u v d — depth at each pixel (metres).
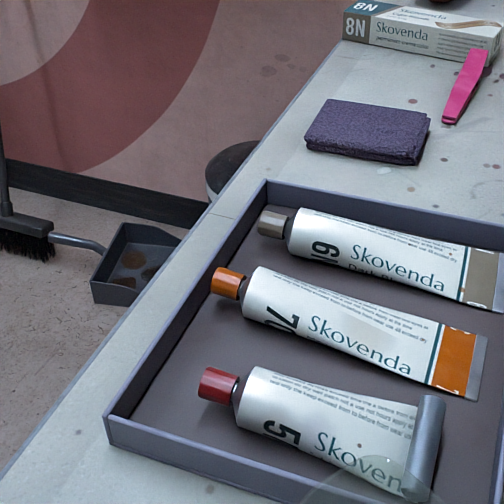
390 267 0.392
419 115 0.538
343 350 0.349
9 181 2.146
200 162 1.807
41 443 0.322
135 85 1.737
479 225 0.416
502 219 0.452
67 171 2.025
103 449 0.319
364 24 0.675
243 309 0.365
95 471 0.310
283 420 0.301
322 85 0.615
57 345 1.611
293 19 1.467
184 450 0.298
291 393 0.305
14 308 1.714
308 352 0.359
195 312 0.385
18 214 1.845
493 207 0.463
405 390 0.338
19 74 1.867
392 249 0.396
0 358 1.582
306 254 0.408
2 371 1.551
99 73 1.758
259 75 1.581
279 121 0.564
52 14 1.704
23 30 1.770
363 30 0.679
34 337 1.633
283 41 1.507
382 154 0.504
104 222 1.990
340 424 0.301
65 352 1.593
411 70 0.636
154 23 1.606
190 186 1.872
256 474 0.288
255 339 0.368
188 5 1.543
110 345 0.371
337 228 0.400
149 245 1.894
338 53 0.670
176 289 0.405
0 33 1.806
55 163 2.025
